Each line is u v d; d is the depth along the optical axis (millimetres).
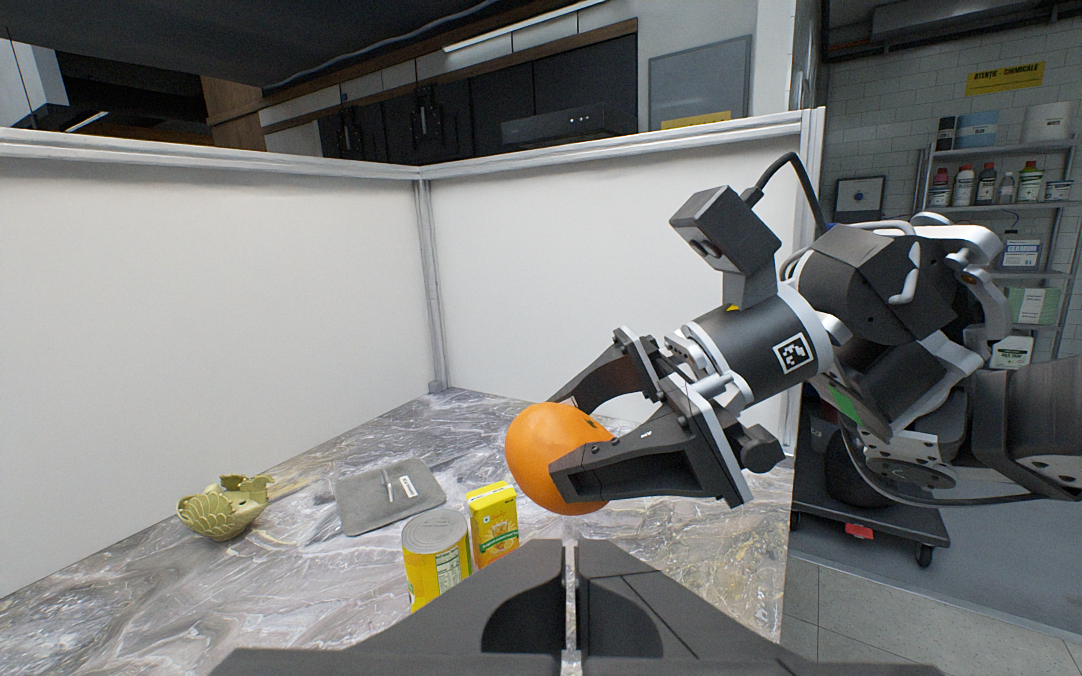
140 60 3270
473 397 1151
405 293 1110
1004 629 1320
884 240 217
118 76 5483
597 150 850
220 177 748
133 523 684
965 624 1341
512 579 95
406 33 3129
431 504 710
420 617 80
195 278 729
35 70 3828
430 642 73
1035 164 2765
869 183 3231
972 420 334
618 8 2384
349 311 978
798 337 217
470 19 2878
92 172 616
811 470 1883
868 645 1294
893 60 3099
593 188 895
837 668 52
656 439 183
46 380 594
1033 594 1429
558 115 2212
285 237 848
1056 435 261
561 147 879
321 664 54
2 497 568
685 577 549
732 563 567
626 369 293
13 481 575
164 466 712
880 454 352
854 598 1450
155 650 490
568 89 2625
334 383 960
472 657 54
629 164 847
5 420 566
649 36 2335
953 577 1509
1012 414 292
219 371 769
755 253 215
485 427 979
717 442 171
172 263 701
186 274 718
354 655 55
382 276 1046
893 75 3117
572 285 970
